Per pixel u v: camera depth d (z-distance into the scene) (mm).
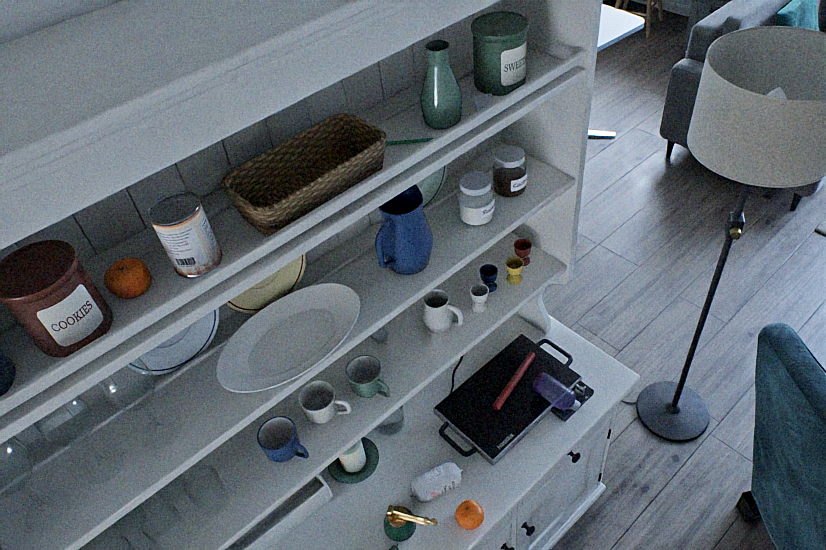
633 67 4608
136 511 1333
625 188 3667
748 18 3249
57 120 672
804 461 1701
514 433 1716
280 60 819
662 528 2311
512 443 1703
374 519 1626
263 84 828
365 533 1603
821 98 1724
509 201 1483
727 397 2662
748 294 3040
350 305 1270
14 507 1045
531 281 1694
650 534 2300
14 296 806
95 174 736
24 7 829
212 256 981
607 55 4763
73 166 715
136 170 767
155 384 1187
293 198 989
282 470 1370
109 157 738
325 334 1241
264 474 1367
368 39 908
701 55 3412
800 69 1731
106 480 1065
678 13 5131
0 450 1098
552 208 1646
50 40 820
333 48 875
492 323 1605
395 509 1575
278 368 1193
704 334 2898
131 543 1285
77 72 748
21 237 714
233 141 1116
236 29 794
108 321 920
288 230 987
